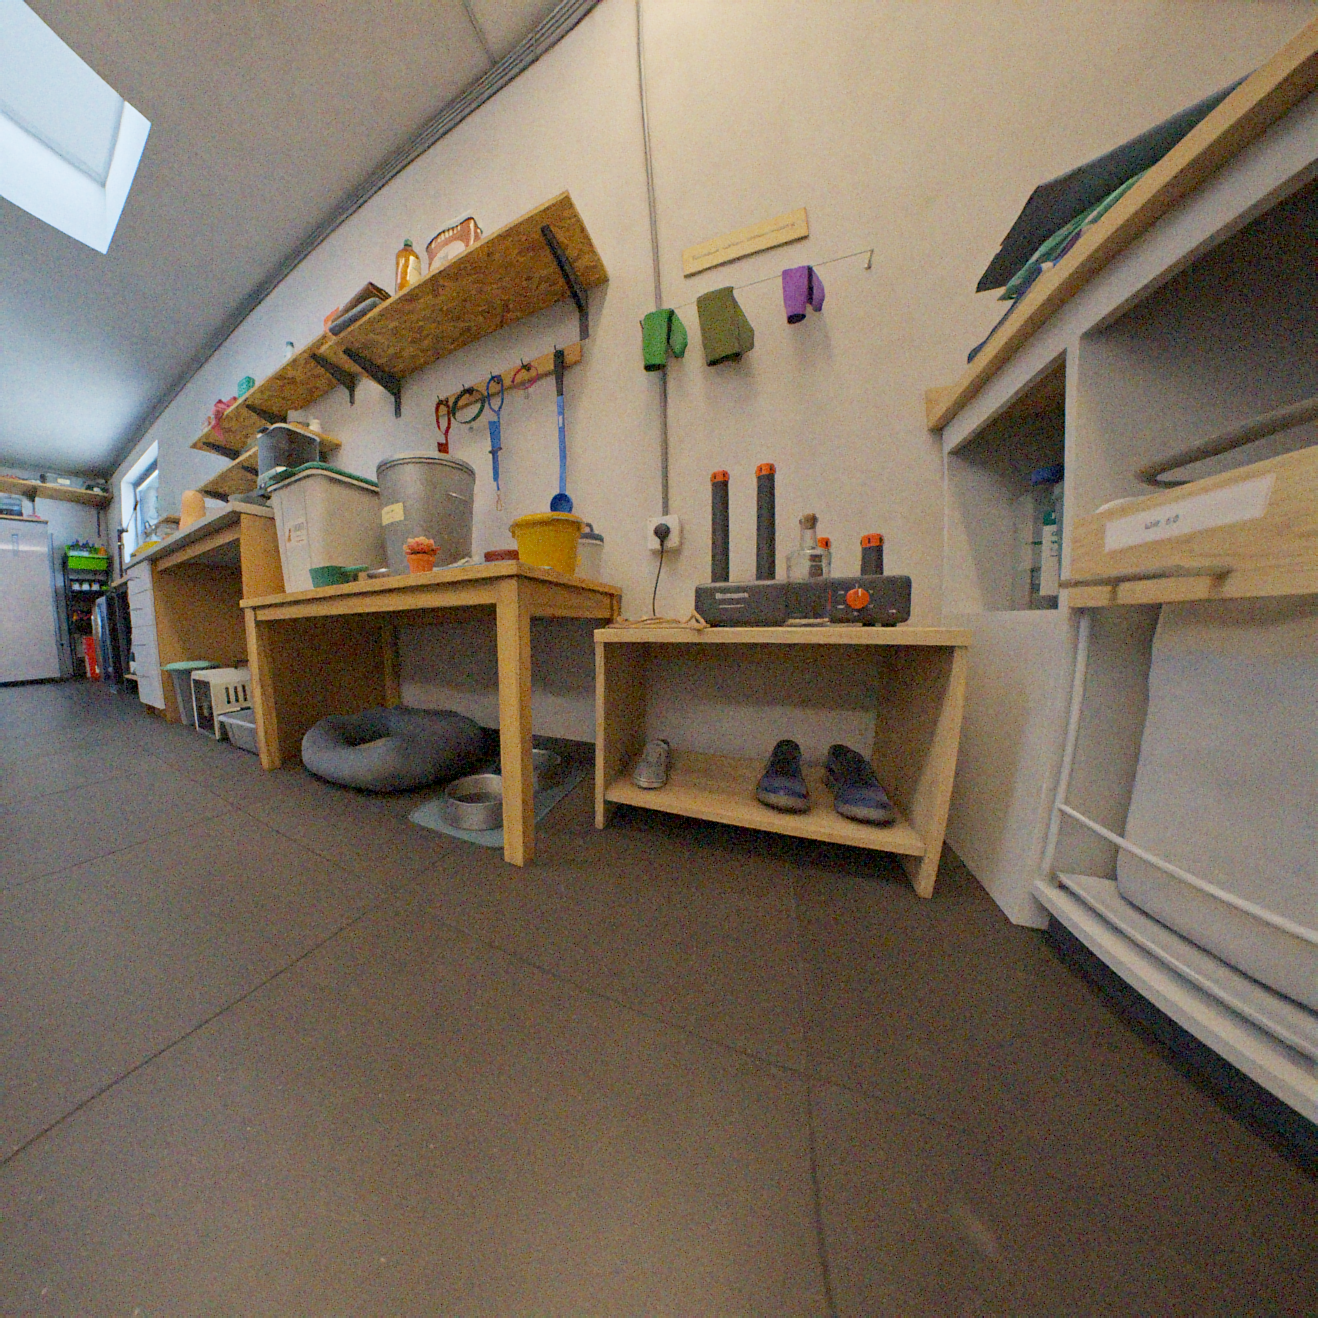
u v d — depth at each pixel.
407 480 1.007
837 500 0.849
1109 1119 0.262
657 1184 0.256
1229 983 0.277
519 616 0.664
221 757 1.344
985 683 0.593
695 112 0.861
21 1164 0.253
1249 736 0.273
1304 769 0.252
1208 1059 0.286
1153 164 0.399
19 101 1.386
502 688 0.689
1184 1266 0.211
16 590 3.436
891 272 0.722
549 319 1.163
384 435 1.596
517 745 0.685
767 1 0.751
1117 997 0.342
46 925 0.503
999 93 0.601
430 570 0.847
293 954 0.500
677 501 1.038
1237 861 0.278
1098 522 0.358
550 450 1.215
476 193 1.242
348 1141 0.288
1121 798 0.394
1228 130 0.265
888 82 0.669
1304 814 0.252
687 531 1.034
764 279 0.821
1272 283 0.318
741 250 0.863
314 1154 0.276
